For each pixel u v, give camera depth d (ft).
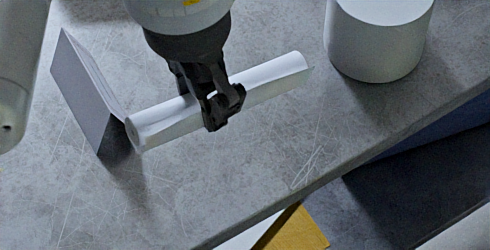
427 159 5.515
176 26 2.782
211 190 3.872
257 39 4.213
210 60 2.984
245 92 3.009
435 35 4.190
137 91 4.109
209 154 3.951
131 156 3.960
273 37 4.215
